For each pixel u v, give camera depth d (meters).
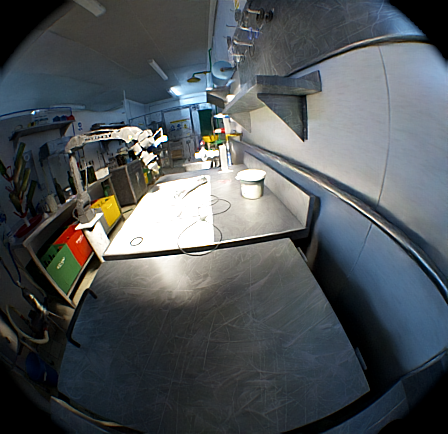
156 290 0.327
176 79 3.703
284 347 0.200
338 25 0.103
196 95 6.040
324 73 0.241
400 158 0.147
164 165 5.747
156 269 0.384
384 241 0.207
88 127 2.155
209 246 0.449
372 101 0.160
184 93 5.606
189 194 0.777
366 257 0.256
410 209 0.145
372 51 0.093
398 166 0.156
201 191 0.792
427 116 0.067
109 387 0.123
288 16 0.197
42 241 1.192
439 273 0.073
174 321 0.261
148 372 0.169
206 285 0.334
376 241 0.228
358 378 0.108
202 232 0.494
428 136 0.080
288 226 0.474
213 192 0.766
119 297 0.306
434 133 0.067
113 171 2.600
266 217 0.531
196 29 1.370
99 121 2.482
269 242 0.434
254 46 0.490
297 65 0.301
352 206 0.266
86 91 2.203
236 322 0.254
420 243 0.125
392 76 0.091
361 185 0.255
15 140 0.598
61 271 1.005
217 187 0.818
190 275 0.362
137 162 3.110
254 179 0.604
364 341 0.217
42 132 1.073
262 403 0.123
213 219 0.555
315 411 0.089
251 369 0.177
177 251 0.447
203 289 0.325
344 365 0.140
